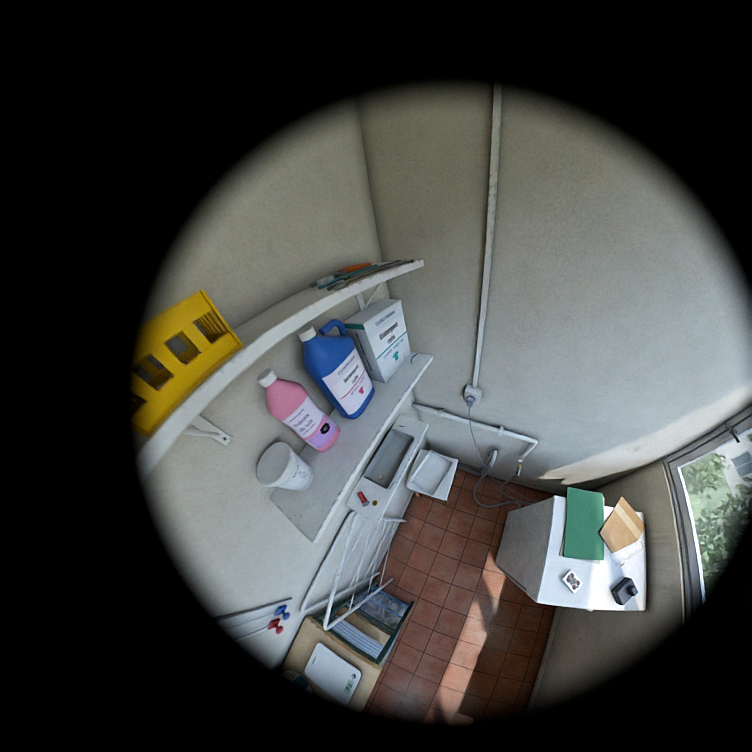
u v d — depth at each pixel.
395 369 0.560
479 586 0.962
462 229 0.328
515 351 0.548
